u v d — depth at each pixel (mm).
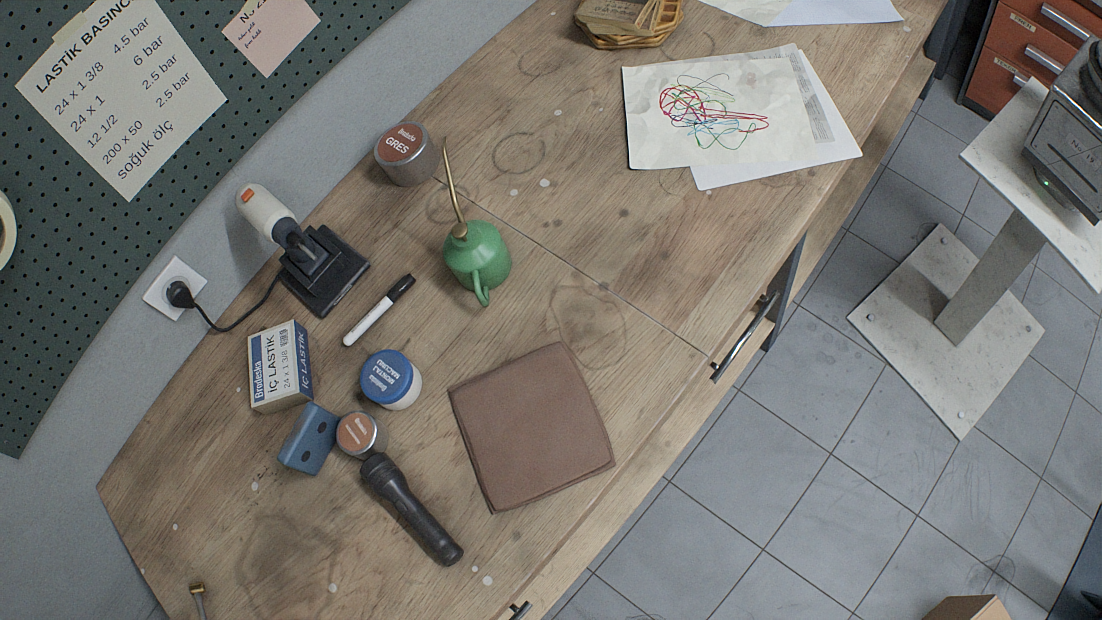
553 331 832
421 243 931
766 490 1512
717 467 1563
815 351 1628
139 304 818
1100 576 1142
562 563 1355
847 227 1750
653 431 766
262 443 851
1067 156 759
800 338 1651
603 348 808
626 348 802
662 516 1542
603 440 750
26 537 782
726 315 793
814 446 1529
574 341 820
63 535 859
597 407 779
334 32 813
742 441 1576
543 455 755
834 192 1585
